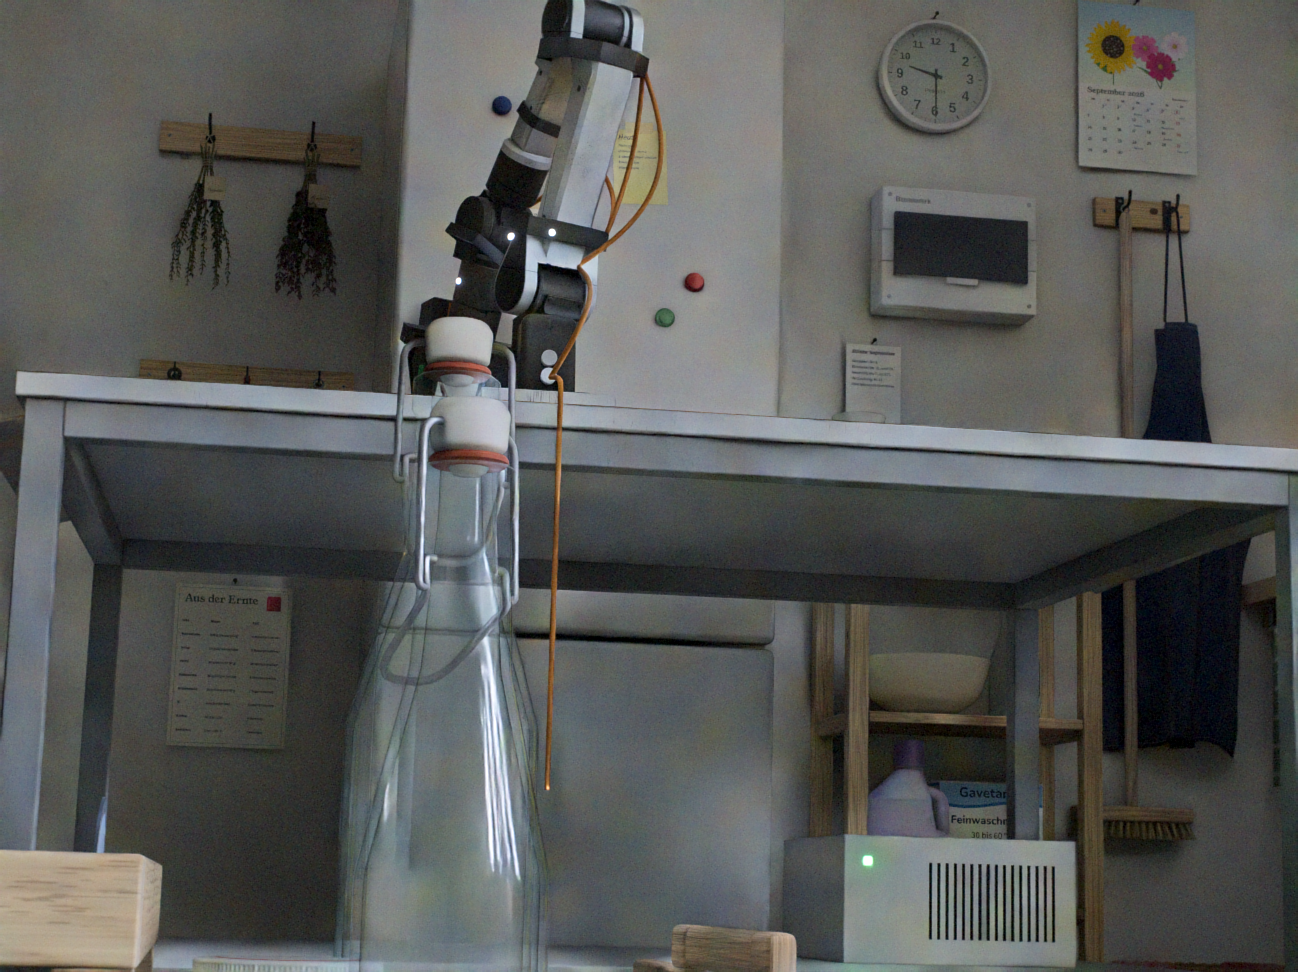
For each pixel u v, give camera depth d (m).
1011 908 2.670
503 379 2.552
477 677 3.361
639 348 3.491
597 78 2.351
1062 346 4.317
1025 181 4.362
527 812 3.340
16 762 2.177
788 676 4.115
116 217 4.045
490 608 3.382
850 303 4.258
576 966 2.268
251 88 4.129
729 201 3.557
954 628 4.185
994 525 2.842
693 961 0.739
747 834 3.391
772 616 3.457
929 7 4.390
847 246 4.277
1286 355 4.395
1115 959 4.130
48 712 3.879
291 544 3.158
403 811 3.249
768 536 2.976
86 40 4.091
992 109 4.376
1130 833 4.118
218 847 3.890
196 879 3.875
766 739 3.421
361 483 2.668
